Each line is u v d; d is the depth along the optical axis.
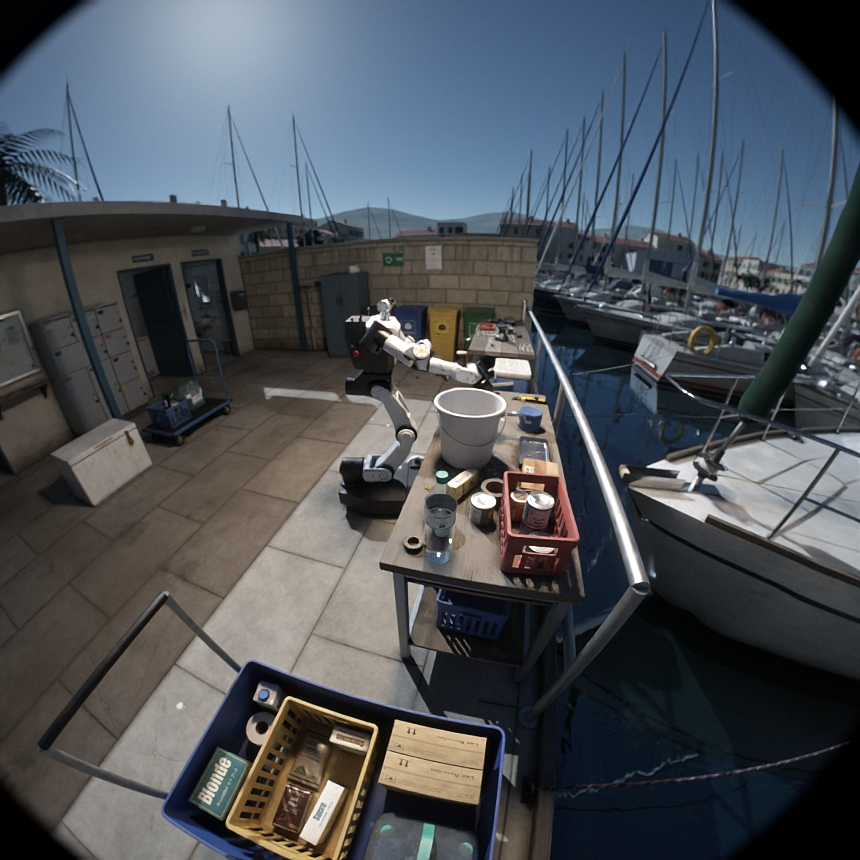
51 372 2.834
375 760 0.771
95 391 3.260
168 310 4.747
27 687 0.926
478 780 0.550
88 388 3.150
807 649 1.092
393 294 5.407
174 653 1.299
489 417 1.194
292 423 3.547
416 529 1.069
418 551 0.984
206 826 0.508
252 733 0.774
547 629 0.962
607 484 0.856
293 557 1.921
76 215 1.965
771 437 2.127
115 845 0.510
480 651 1.215
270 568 1.838
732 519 1.394
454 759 0.598
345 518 2.237
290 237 5.217
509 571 0.892
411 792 0.563
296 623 1.524
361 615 1.579
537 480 1.047
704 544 1.446
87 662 1.148
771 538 1.226
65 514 2.122
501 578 0.880
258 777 0.666
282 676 0.863
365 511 2.224
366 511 2.220
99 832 0.528
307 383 4.671
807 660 1.147
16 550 1.696
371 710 0.828
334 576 1.802
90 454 2.184
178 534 2.044
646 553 1.931
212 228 4.442
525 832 0.703
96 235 2.894
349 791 0.697
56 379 2.859
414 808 0.660
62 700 0.941
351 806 0.545
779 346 1.147
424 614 1.388
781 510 1.382
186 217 3.277
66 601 1.433
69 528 1.986
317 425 3.488
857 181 0.625
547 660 1.259
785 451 1.921
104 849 0.481
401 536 1.042
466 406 1.465
